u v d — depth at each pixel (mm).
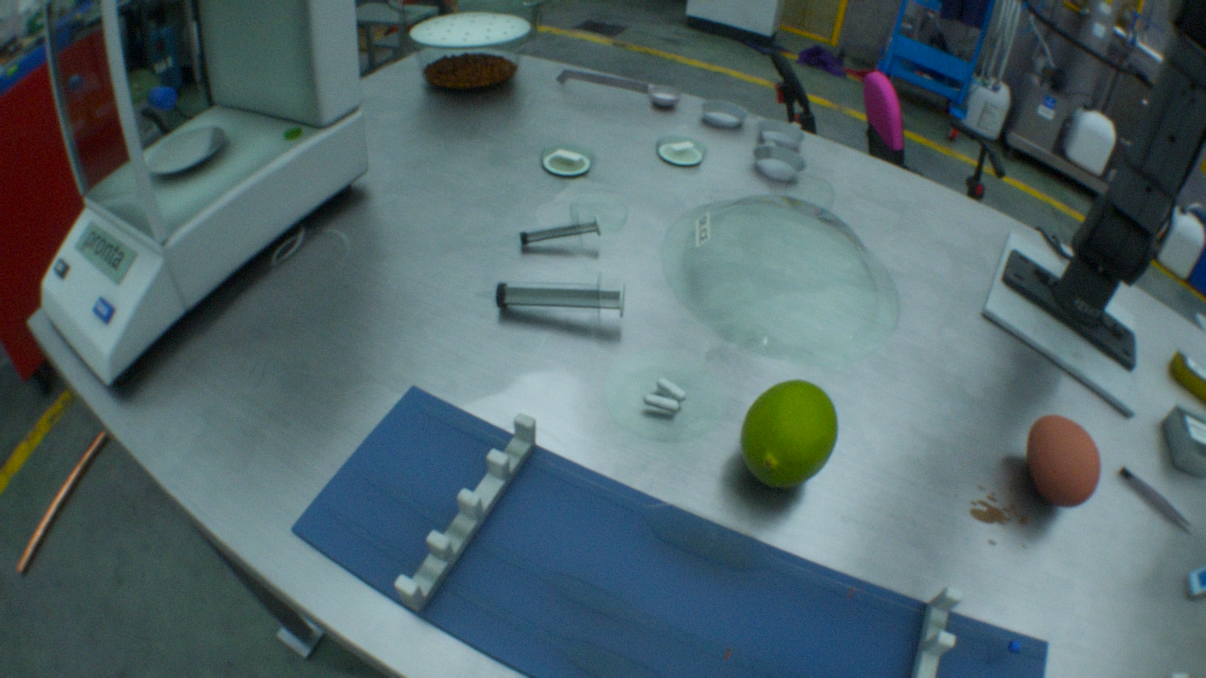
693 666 292
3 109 775
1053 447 363
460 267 496
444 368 420
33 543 928
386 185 574
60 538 990
